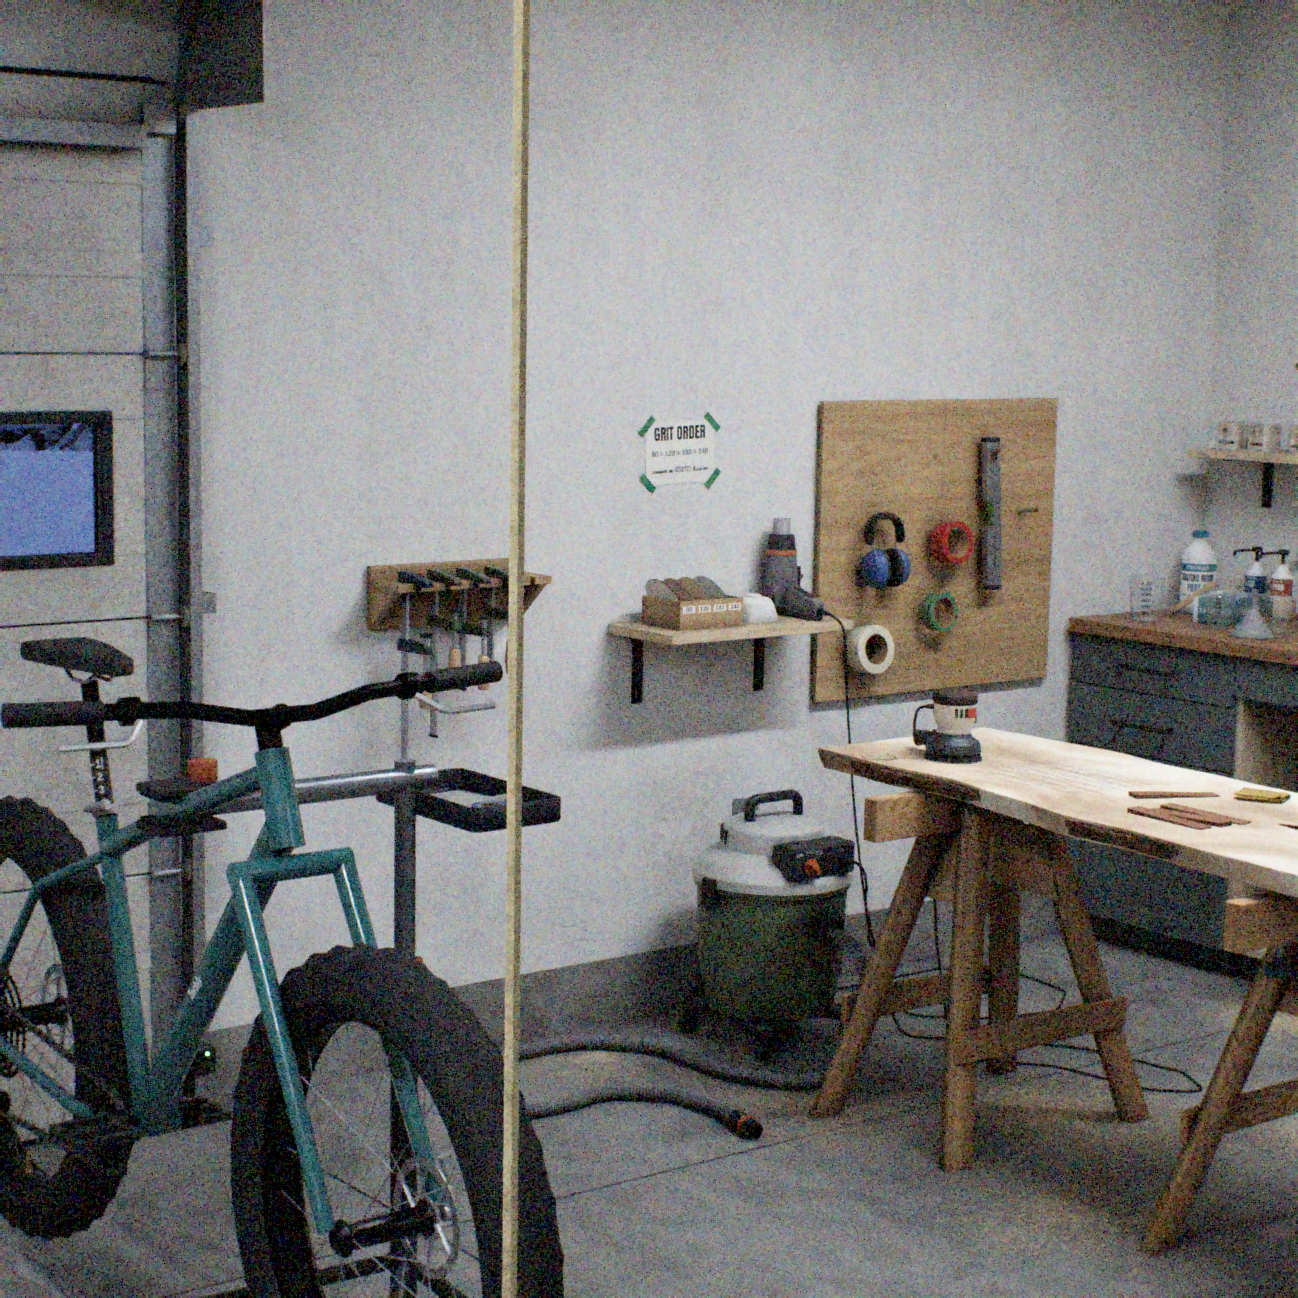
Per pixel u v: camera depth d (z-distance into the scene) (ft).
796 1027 19.428
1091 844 22.118
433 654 17.737
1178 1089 17.964
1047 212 21.364
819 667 20.260
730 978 18.646
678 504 19.277
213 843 17.137
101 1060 12.386
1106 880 22.004
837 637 20.341
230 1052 17.417
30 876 12.780
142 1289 14.063
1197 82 22.328
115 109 15.862
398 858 12.541
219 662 16.993
